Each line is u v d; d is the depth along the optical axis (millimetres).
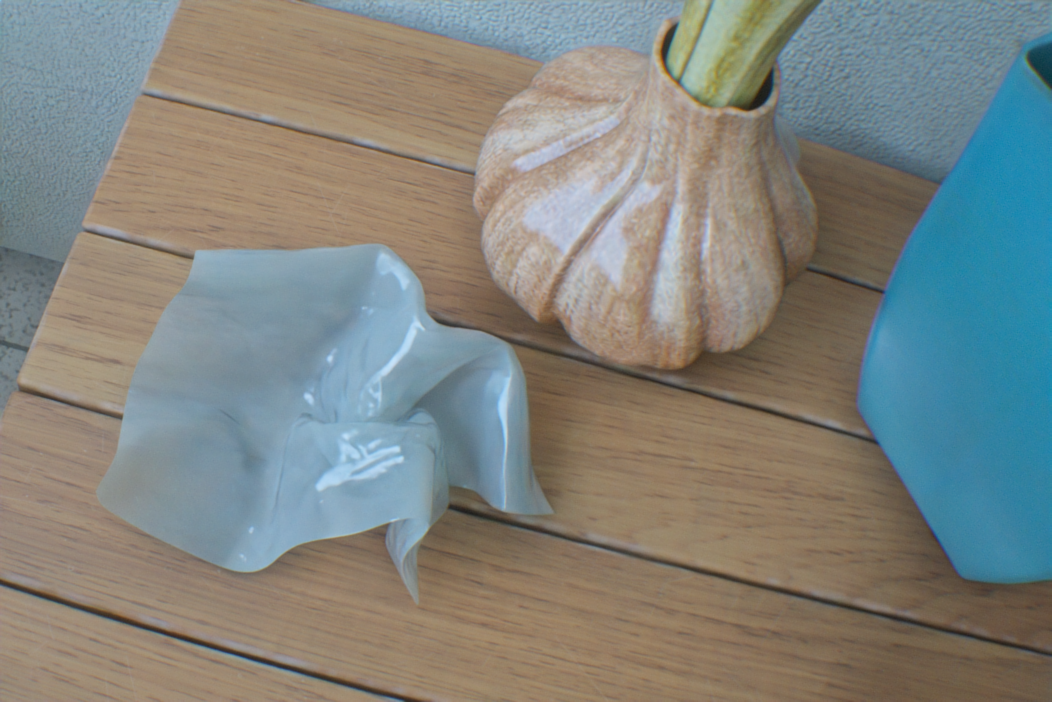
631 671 566
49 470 618
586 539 601
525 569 592
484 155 624
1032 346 442
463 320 657
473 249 677
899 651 563
